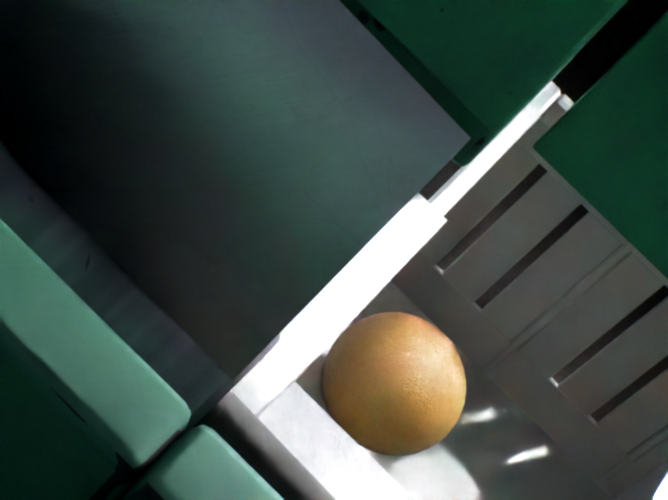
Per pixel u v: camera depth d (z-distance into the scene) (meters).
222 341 0.455
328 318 0.617
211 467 0.151
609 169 0.453
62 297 0.154
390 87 0.459
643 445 1.235
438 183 1.786
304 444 0.756
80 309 0.154
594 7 0.420
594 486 1.273
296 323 0.605
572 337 1.221
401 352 1.102
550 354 1.239
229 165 0.457
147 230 0.455
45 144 0.455
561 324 1.220
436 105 0.459
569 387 1.245
